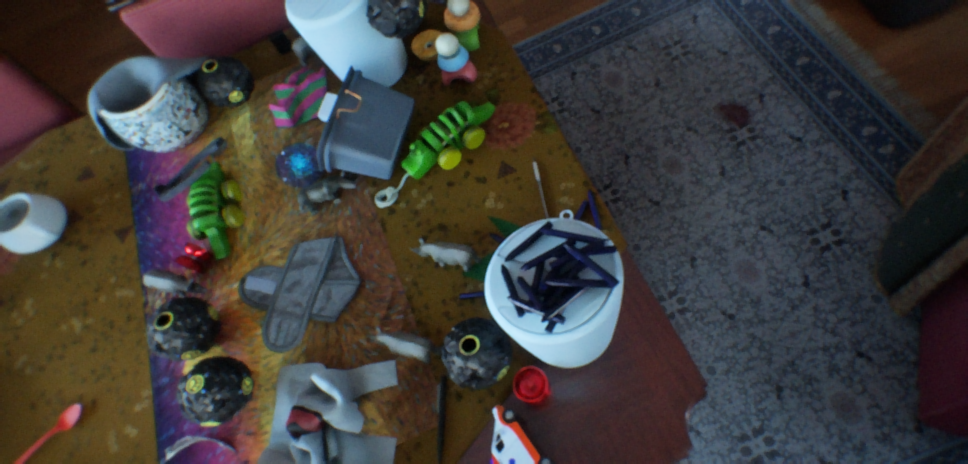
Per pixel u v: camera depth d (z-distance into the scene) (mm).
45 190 1430
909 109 1946
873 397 1611
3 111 1514
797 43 2132
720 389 1685
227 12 1496
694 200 1946
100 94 1325
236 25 1523
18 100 1511
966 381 1298
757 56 2140
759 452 1602
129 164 1418
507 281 841
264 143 1371
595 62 2269
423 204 1219
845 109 1986
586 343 839
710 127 2052
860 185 1865
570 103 2209
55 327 1257
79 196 1404
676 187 1978
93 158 1449
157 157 1412
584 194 1157
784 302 1755
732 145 2006
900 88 1987
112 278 1285
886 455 1551
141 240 1314
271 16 1537
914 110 1945
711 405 1671
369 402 1059
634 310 1042
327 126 1165
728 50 2175
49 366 1219
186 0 1456
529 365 1033
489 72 1338
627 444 952
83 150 1466
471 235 1166
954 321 1391
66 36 2928
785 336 1714
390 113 1224
